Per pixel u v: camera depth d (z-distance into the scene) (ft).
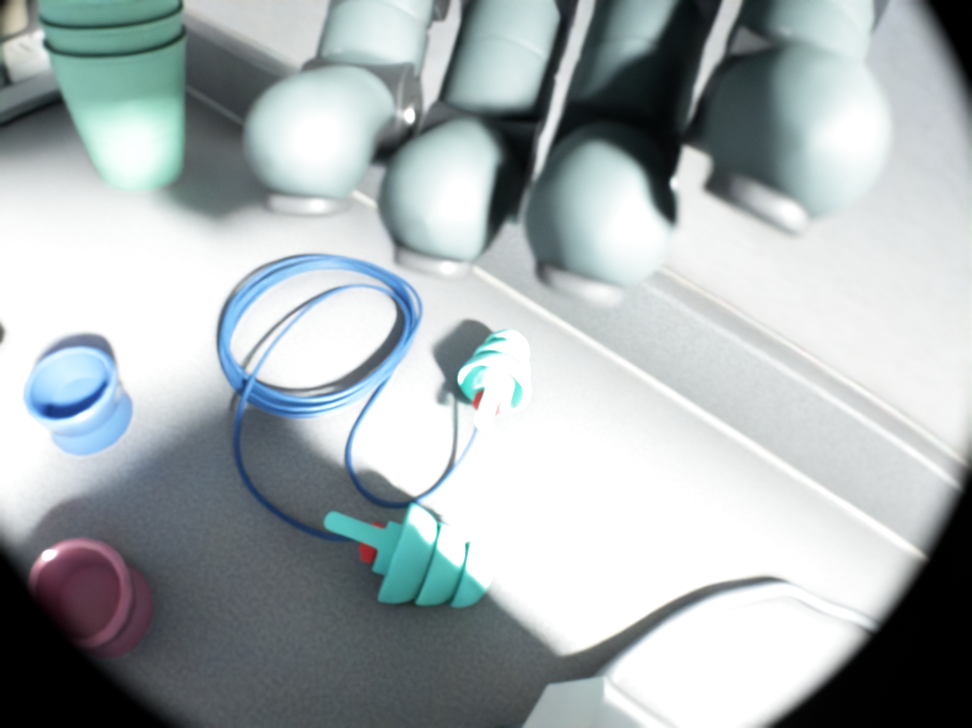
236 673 0.393
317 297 0.743
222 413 0.576
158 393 0.571
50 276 0.644
